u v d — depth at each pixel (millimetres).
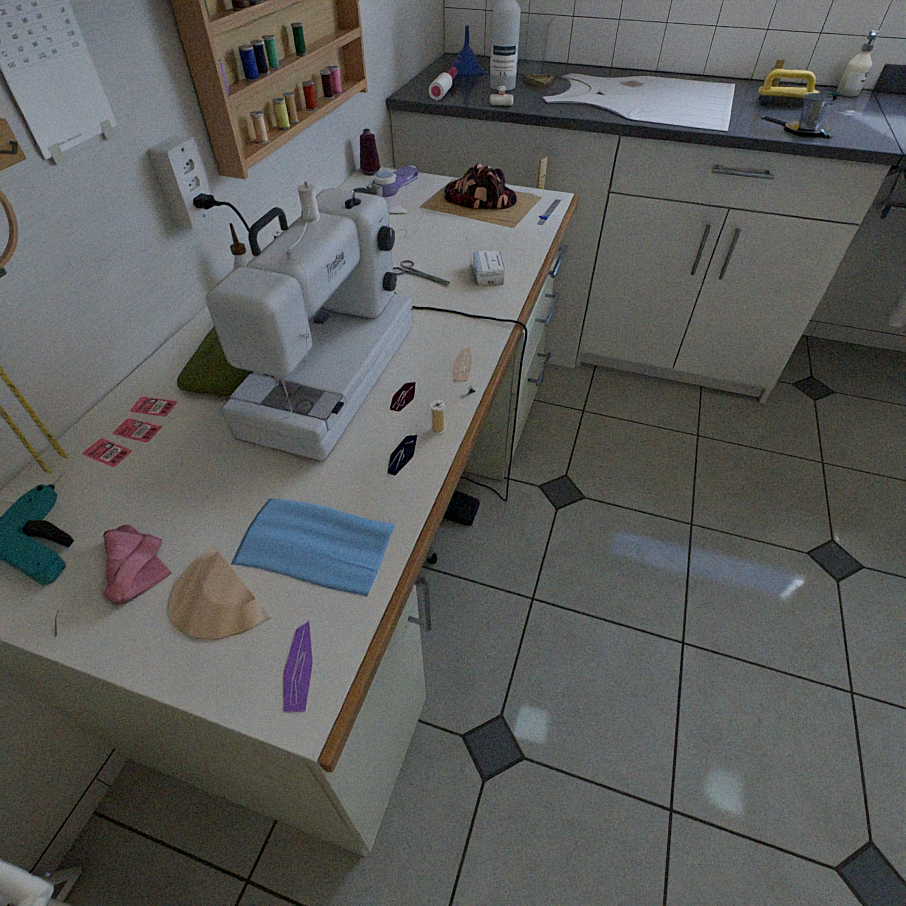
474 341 1134
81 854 1206
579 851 1207
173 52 999
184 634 725
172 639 720
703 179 1667
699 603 1590
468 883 1171
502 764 1319
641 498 1838
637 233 1833
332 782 775
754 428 2050
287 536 823
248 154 1180
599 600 1596
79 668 696
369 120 1707
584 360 2294
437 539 1734
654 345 2092
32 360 886
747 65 1863
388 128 1836
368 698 850
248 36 1149
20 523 808
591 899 1153
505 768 1314
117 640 719
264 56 1154
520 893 1160
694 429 2047
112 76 902
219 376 1010
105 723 1031
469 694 1425
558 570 1661
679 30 1856
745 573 1653
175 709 674
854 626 1544
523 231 1441
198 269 1179
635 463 1939
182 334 1152
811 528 1759
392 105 1773
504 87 1688
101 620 738
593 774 1305
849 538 1734
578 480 1889
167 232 1079
